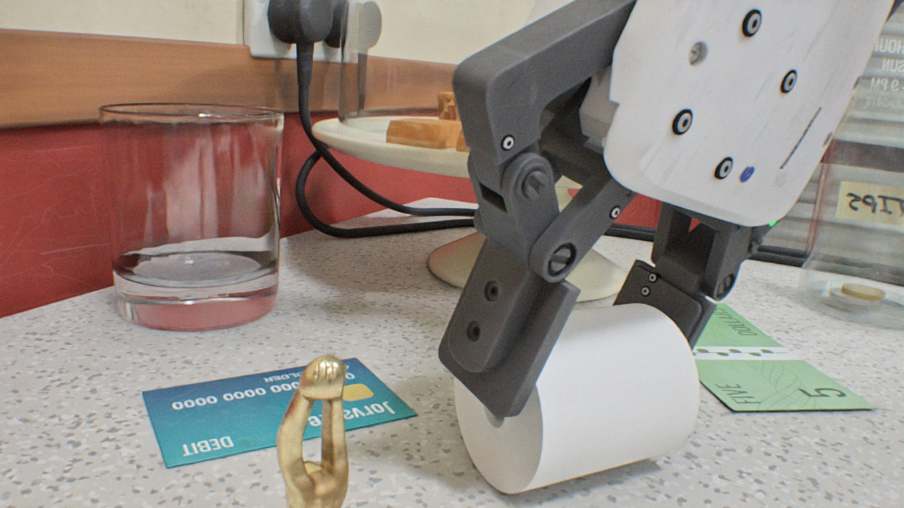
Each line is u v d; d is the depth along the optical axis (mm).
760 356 313
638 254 495
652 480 209
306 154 511
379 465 209
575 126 176
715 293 216
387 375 271
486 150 145
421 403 250
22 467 191
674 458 222
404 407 244
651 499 199
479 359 173
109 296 338
